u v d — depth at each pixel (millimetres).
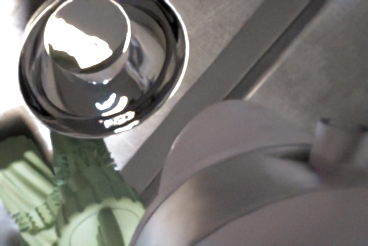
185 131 126
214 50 323
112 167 253
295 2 367
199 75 333
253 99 369
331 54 371
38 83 261
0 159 275
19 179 271
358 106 429
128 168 454
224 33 317
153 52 278
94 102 284
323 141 70
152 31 272
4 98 284
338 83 397
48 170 297
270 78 361
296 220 55
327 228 51
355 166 67
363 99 426
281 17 373
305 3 358
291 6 369
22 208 281
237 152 82
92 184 228
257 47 380
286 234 53
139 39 283
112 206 218
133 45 288
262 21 389
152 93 275
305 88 384
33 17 215
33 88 253
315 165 71
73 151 266
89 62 288
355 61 388
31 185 279
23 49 239
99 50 285
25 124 302
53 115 257
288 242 51
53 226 298
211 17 305
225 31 317
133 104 279
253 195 65
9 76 276
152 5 252
